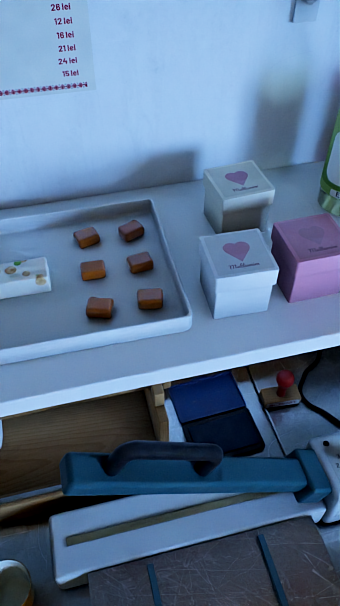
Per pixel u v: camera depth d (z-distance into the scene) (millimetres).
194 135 544
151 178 571
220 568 601
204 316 448
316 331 436
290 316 447
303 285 443
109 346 428
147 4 438
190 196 565
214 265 414
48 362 417
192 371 423
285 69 513
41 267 458
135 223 510
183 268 489
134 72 479
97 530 629
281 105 542
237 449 749
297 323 442
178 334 435
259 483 582
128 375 408
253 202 485
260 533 626
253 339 431
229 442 755
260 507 647
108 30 446
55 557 611
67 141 514
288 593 582
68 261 491
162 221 536
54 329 435
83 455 492
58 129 502
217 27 467
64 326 437
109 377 407
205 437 761
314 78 528
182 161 564
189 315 423
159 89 497
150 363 416
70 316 445
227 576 595
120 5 434
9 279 449
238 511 644
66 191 557
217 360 420
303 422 788
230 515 641
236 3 455
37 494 665
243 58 494
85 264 472
